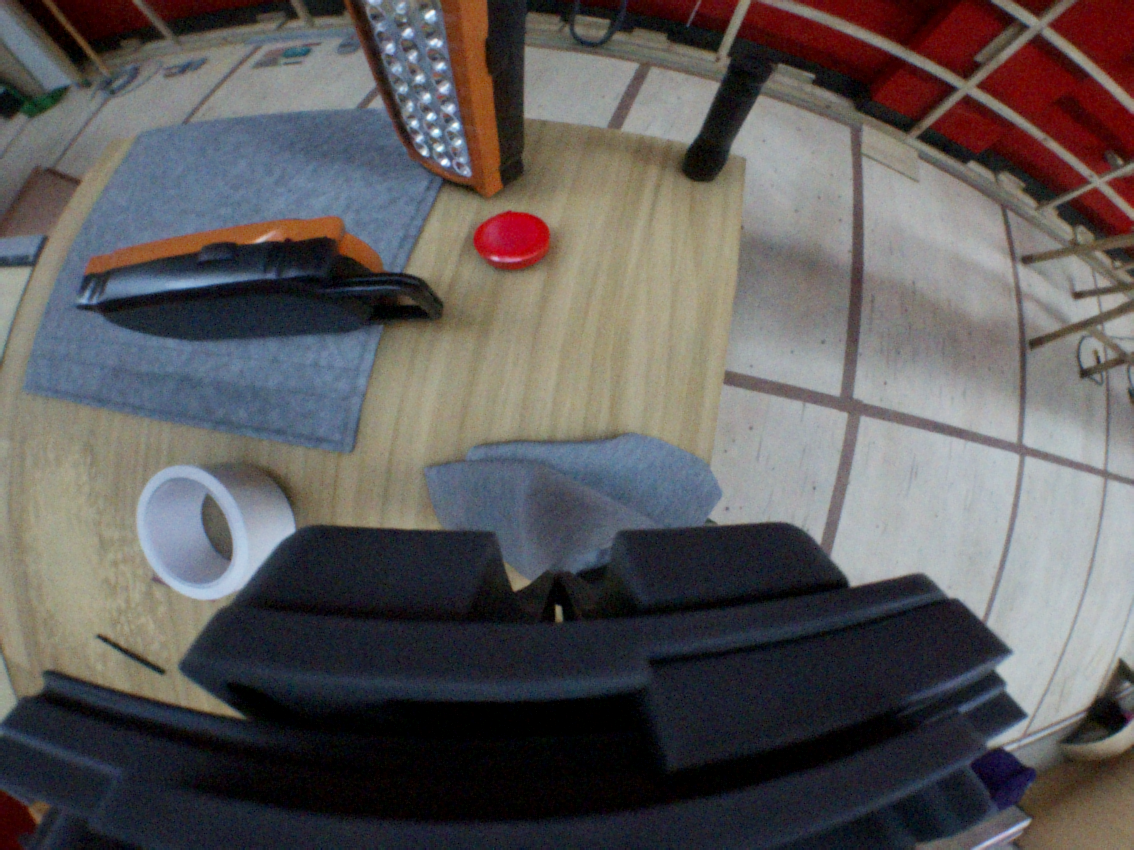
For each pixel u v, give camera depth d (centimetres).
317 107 86.0
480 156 19.2
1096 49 53.1
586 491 19.3
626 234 26.0
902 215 121.6
